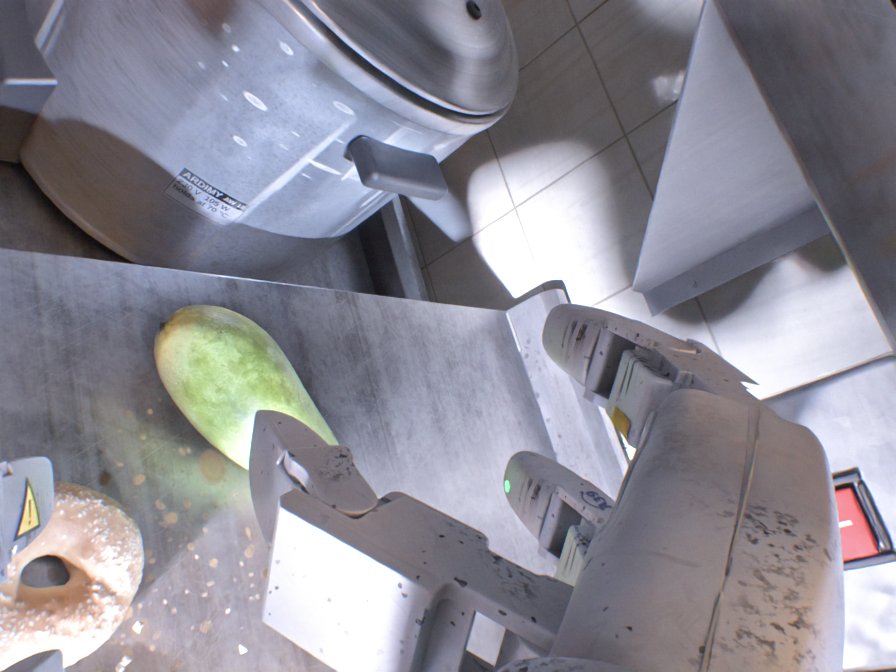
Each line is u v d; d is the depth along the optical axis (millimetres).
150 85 467
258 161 503
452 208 859
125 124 493
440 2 500
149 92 471
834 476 206
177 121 481
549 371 706
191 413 381
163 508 376
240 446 388
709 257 632
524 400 697
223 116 472
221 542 393
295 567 122
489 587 113
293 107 463
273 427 153
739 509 104
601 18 733
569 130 753
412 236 902
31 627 286
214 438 387
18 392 346
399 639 113
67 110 507
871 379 201
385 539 119
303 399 416
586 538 195
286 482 138
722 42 314
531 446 671
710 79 341
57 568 326
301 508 123
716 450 117
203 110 471
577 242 739
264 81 448
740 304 624
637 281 638
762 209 548
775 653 87
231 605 382
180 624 357
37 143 537
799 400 213
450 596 113
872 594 198
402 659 113
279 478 141
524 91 795
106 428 372
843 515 199
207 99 464
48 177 550
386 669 115
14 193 577
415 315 622
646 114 694
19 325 360
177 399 380
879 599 197
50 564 324
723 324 633
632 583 96
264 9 413
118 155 513
